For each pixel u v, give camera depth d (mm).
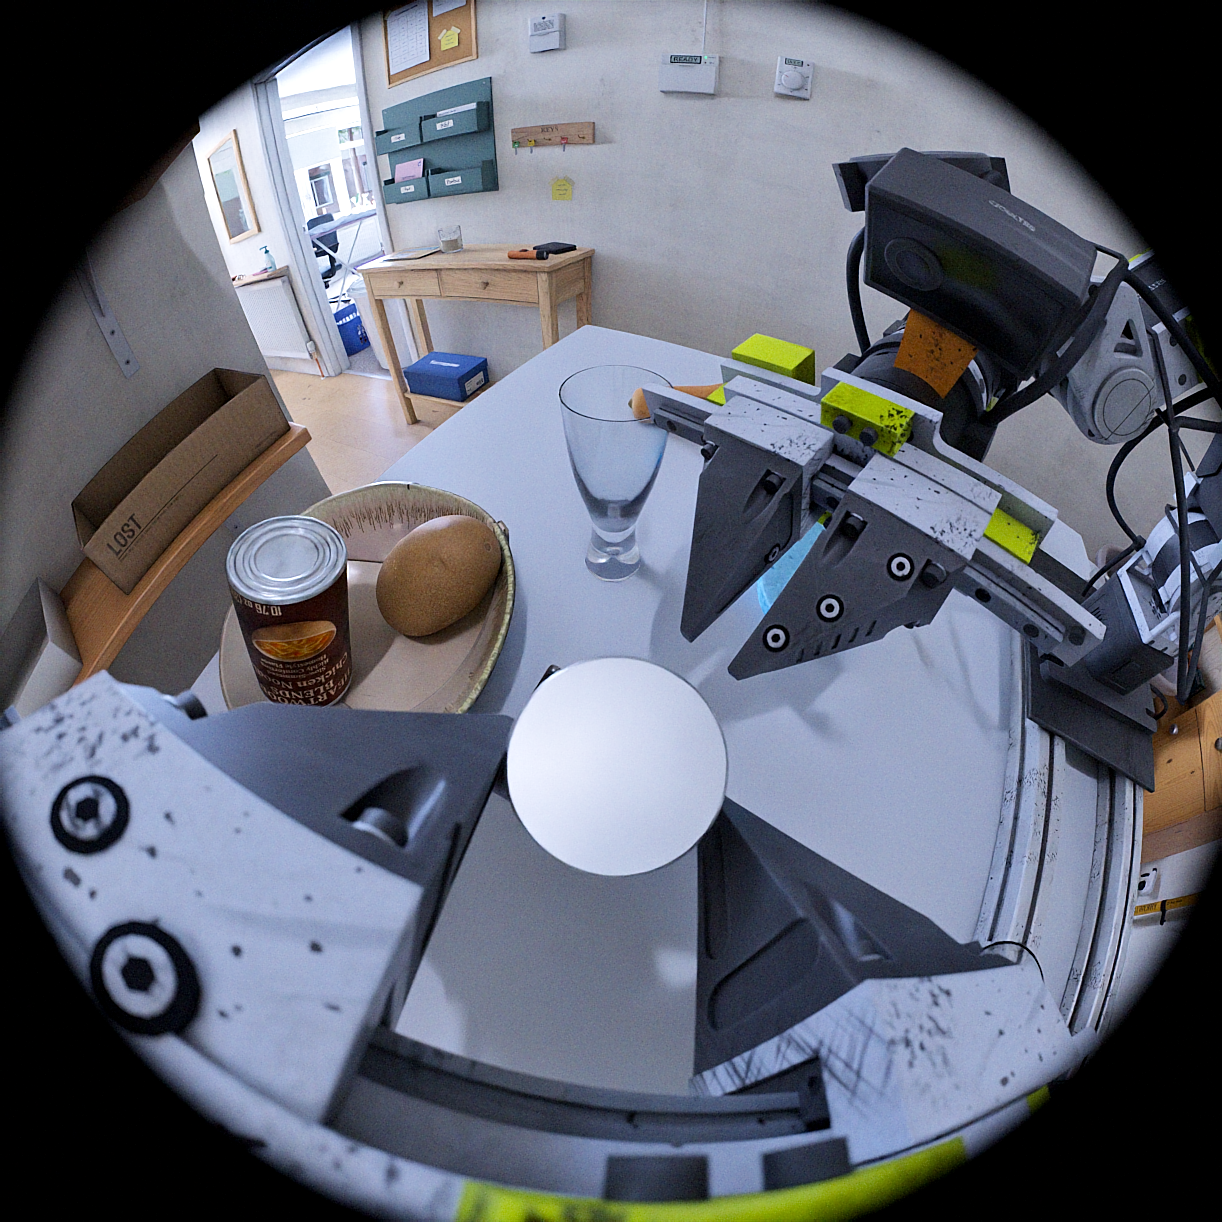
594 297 1289
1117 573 232
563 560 369
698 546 144
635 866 68
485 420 479
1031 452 924
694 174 823
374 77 648
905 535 109
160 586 269
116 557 228
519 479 422
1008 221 55
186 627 463
